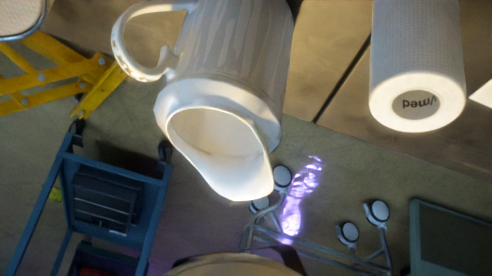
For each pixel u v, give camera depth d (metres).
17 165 2.723
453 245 2.143
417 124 0.239
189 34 0.259
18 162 2.689
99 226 2.400
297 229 2.744
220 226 2.911
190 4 0.270
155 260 3.649
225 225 2.885
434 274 2.049
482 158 0.378
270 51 0.257
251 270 0.120
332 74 0.332
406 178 2.110
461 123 0.349
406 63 0.215
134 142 2.287
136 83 1.911
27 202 3.150
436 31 0.222
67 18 0.335
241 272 0.118
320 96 0.353
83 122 2.171
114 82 1.759
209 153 0.289
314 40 0.310
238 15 0.257
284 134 2.009
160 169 2.200
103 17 0.328
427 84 0.215
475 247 2.171
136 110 2.065
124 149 2.359
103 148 2.389
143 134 2.214
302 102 0.362
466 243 2.168
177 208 2.812
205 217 2.843
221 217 2.802
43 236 3.651
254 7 0.263
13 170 2.787
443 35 0.221
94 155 2.465
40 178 2.811
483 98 0.323
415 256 2.069
